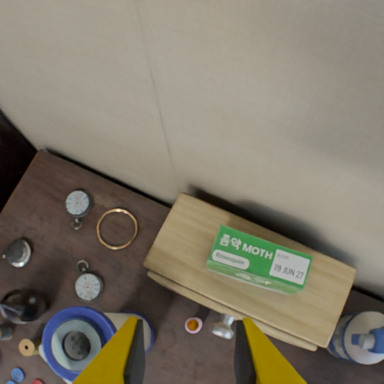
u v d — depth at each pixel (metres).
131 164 0.518
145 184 0.582
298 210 0.388
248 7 0.172
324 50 0.175
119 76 0.300
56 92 0.396
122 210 0.602
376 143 0.222
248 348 0.106
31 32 0.291
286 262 0.350
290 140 0.271
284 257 0.352
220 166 0.379
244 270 0.351
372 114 0.200
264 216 0.458
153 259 0.428
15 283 0.572
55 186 0.627
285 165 0.311
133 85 0.304
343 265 0.414
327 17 0.155
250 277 0.368
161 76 0.272
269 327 0.401
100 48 0.271
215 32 0.201
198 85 0.261
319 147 0.260
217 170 0.392
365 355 0.398
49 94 0.412
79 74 0.329
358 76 0.179
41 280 0.573
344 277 0.409
